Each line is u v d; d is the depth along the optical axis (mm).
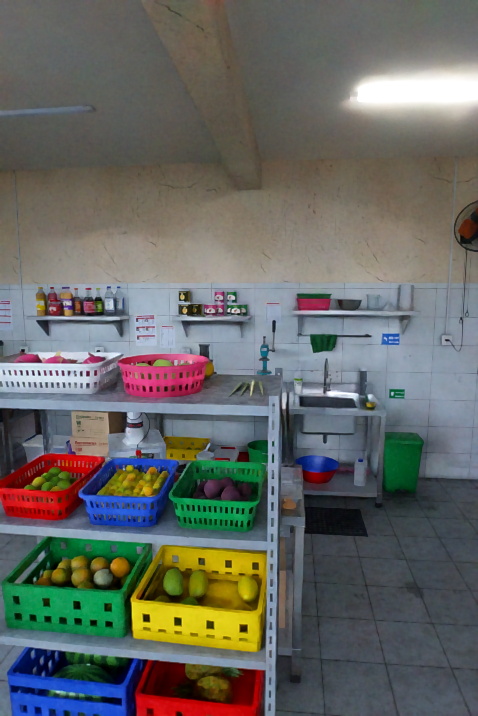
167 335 4369
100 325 4428
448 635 2306
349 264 4093
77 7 1810
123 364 1442
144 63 2283
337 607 2530
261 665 1454
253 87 2566
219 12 1687
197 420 4462
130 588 1606
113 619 1547
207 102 2187
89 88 2563
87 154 3823
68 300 4202
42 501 1558
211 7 1524
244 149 2928
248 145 2864
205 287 4261
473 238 3651
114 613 1543
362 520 3498
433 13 1848
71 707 1583
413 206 3960
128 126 3175
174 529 1459
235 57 2166
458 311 4045
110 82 2491
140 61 2262
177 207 4184
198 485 1652
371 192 3981
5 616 1591
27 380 1484
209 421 4450
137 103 2781
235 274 4217
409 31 1985
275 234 4125
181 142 3532
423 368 4152
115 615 1544
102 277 4359
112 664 1821
